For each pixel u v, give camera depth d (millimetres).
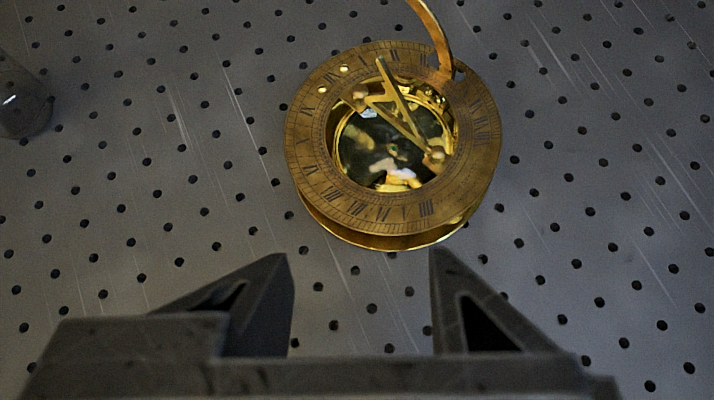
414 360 74
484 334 114
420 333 291
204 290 109
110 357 80
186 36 364
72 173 334
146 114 345
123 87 353
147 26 368
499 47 348
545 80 339
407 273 302
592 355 283
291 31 361
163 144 337
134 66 358
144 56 360
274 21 364
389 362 74
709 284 292
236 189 325
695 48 341
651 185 312
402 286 300
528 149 324
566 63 342
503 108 334
